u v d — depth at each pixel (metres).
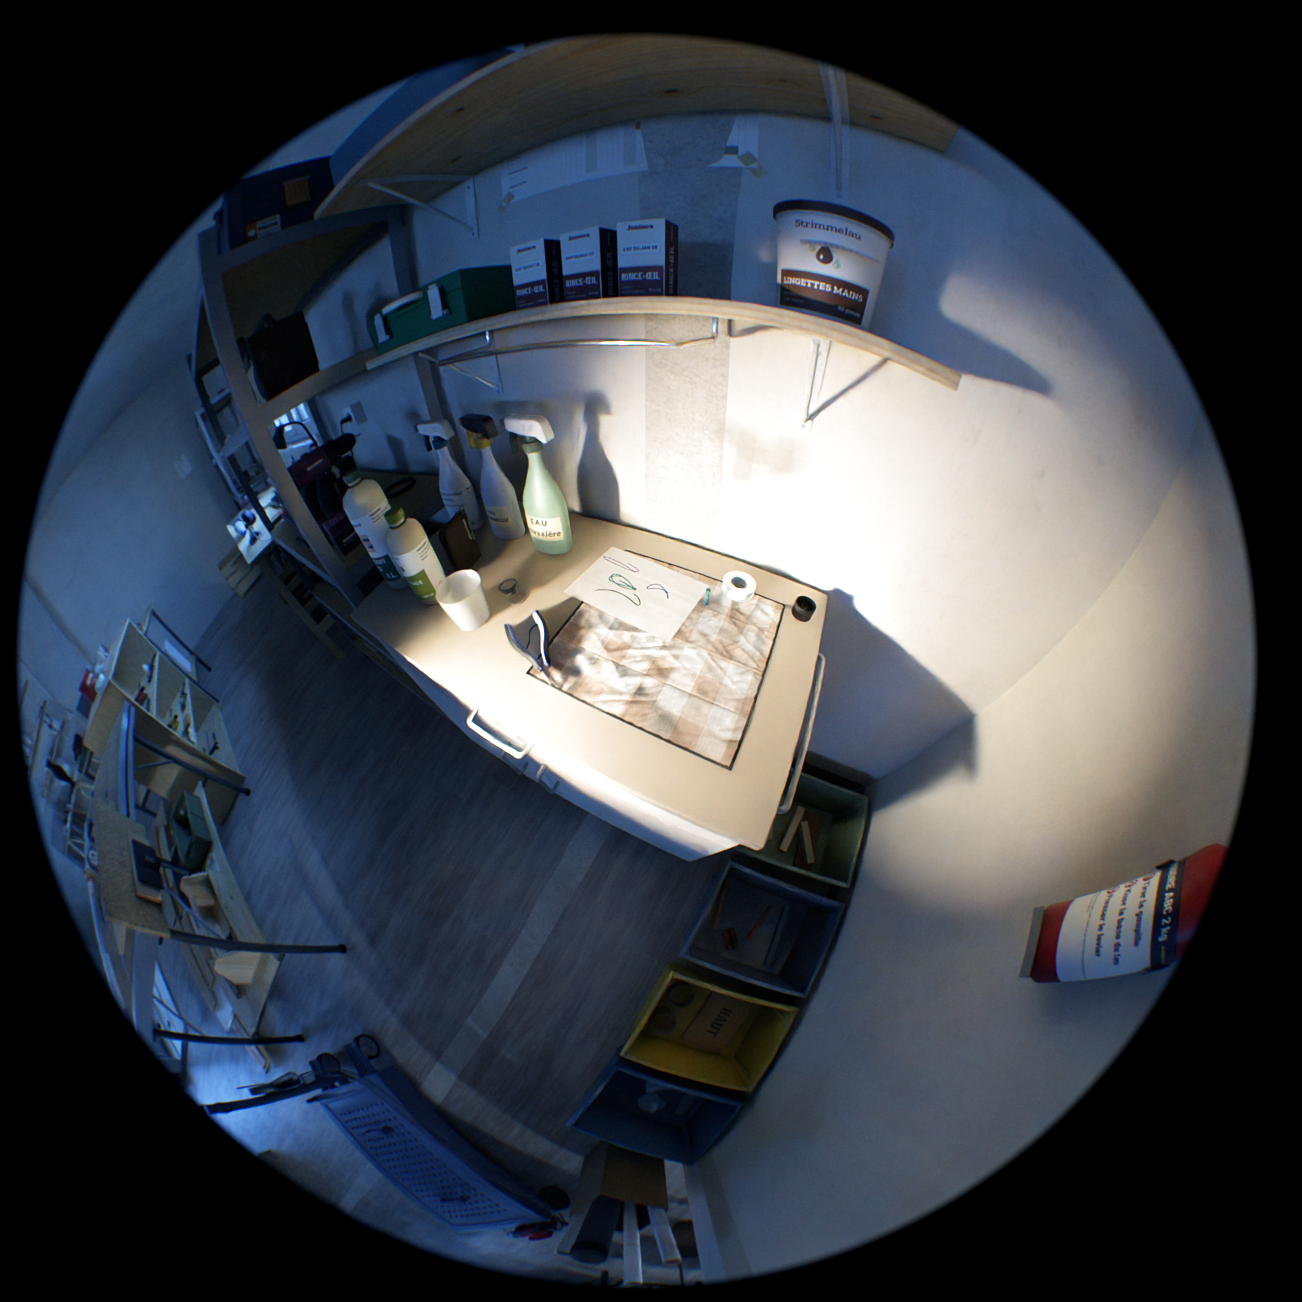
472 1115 0.417
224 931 0.398
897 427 0.331
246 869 0.801
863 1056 0.301
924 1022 0.251
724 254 0.247
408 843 1.032
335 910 0.826
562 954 0.856
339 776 1.155
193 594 1.543
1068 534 0.235
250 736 1.214
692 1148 0.326
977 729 0.560
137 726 0.401
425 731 1.297
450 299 0.269
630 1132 0.391
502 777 1.201
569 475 0.684
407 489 0.794
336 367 0.352
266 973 0.389
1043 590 0.321
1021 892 0.246
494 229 0.263
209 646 1.639
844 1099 0.232
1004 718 0.473
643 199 0.198
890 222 0.108
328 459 0.489
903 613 0.542
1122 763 0.138
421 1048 0.568
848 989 0.511
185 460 0.951
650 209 0.212
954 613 0.473
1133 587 0.145
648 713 0.468
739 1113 0.401
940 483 0.347
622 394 0.493
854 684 0.743
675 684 0.492
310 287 0.311
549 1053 0.638
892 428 0.336
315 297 0.370
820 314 0.194
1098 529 0.183
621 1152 0.336
